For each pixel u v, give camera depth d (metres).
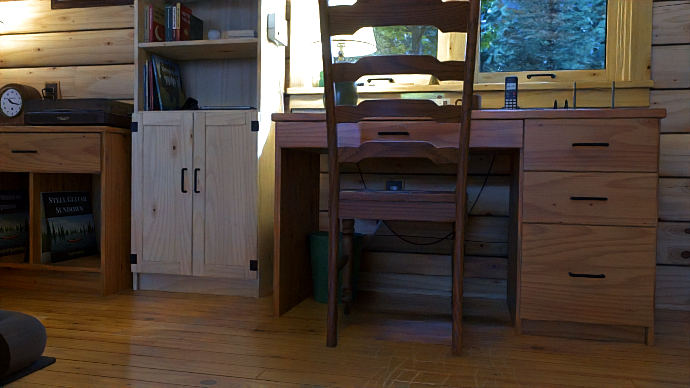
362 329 1.964
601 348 1.784
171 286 2.541
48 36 3.008
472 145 1.907
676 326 2.069
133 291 2.539
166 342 1.777
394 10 1.608
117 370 1.517
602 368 1.593
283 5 2.651
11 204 2.810
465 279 2.524
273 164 2.566
